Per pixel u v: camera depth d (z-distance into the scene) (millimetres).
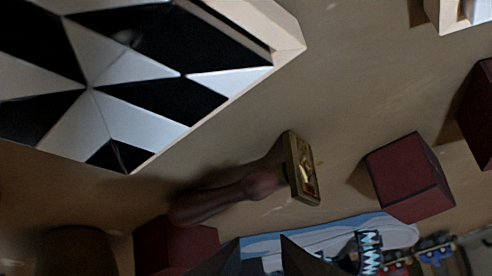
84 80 176
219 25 168
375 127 319
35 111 186
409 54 248
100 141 217
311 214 460
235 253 230
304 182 289
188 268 383
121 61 170
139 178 325
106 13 147
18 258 436
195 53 175
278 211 434
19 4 135
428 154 334
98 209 360
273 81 251
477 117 287
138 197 353
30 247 413
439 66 264
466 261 2095
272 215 441
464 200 526
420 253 637
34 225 368
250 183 308
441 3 184
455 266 2284
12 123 190
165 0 148
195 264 393
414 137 332
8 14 137
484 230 1781
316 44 229
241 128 289
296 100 272
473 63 266
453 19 194
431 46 245
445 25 197
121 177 319
